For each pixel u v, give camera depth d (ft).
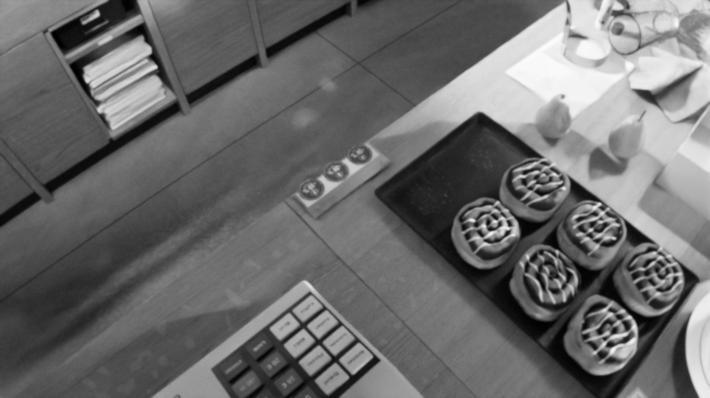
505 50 3.365
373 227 2.637
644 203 2.649
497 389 2.150
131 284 5.771
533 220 2.572
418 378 2.196
